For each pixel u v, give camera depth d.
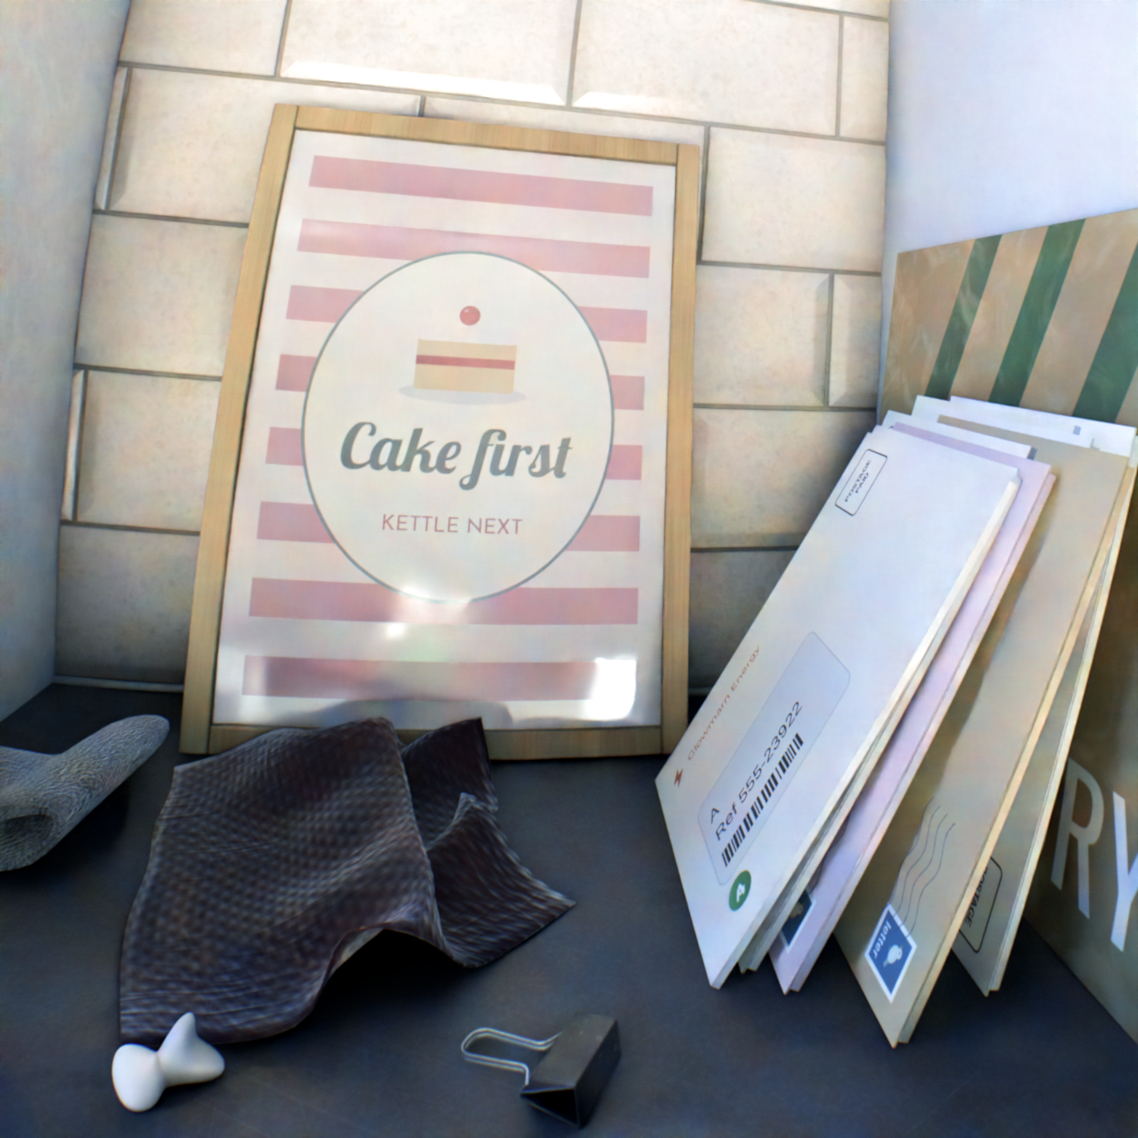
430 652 0.446
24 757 0.338
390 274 0.509
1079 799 0.309
